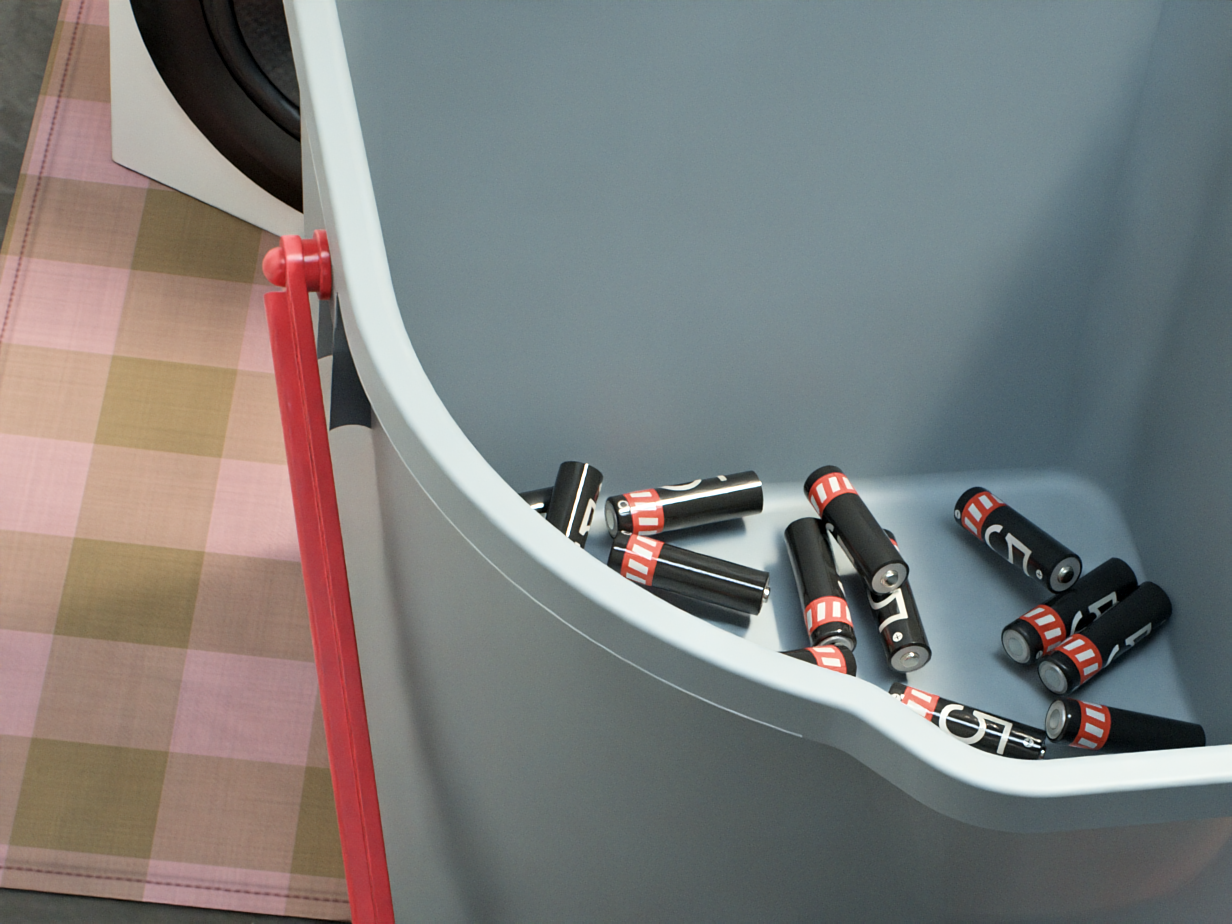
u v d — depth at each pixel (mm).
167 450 1109
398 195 1008
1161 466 1102
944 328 1091
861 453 1121
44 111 1199
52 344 1131
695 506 1095
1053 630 1082
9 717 1034
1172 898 820
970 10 1006
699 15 986
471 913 894
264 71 1130
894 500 1133
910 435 1120
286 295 821
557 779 817
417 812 898
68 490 1093
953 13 1006
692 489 1096
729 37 994
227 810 1024
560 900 853
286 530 1095
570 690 788
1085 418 1130
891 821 776
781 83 1010
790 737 760
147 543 1084
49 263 1154
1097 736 1048
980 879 786
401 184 1005
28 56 1217
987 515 1104
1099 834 770
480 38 976
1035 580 1092
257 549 1088
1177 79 1038
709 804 790
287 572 1084
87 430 1110
